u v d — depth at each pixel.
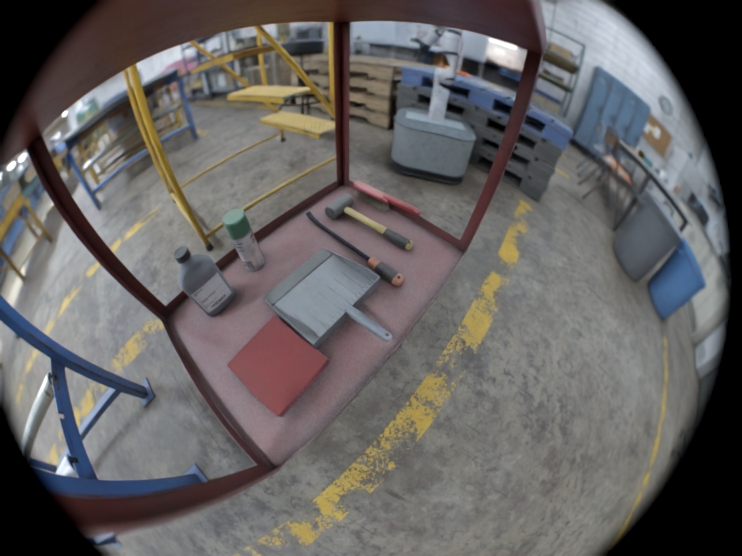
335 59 0.513
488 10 0.110
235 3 0.111
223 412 0.448
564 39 1.346
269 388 0.461
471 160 1.422
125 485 0.166
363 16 0.308
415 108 1.294
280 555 0.300
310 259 0.713
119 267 0.383
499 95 0.958
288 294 0.639
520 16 0.088
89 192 1.096
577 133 2.334
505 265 0.915
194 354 0.525
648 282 0.861
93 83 0.102
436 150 1.100
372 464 0.510
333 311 0.614
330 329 0.551
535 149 1.030
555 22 1.175
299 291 0.645
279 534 0.353
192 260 0.461
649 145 1.239
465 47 1.833
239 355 0.500
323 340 0.558
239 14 0.163
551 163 1.005
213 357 0.527
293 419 0.456
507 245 0.986
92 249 0.292
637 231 0.749
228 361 0.525
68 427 0.136
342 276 0.676
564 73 1.915
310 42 1.125
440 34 0.854
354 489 0.464
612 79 1.050
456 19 0.204
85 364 0.313
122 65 0.128
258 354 0.505
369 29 2.601
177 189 0.660
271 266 0.698
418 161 1.185
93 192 1.141
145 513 0.062
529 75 0.271
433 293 0.652
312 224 0.803
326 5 0.200
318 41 1.153
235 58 0.734
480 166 1.406
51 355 0.192
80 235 0.251
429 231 0.795
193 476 0.408
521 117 0.355
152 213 1.129
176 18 0.084
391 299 0.640
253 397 0.478
